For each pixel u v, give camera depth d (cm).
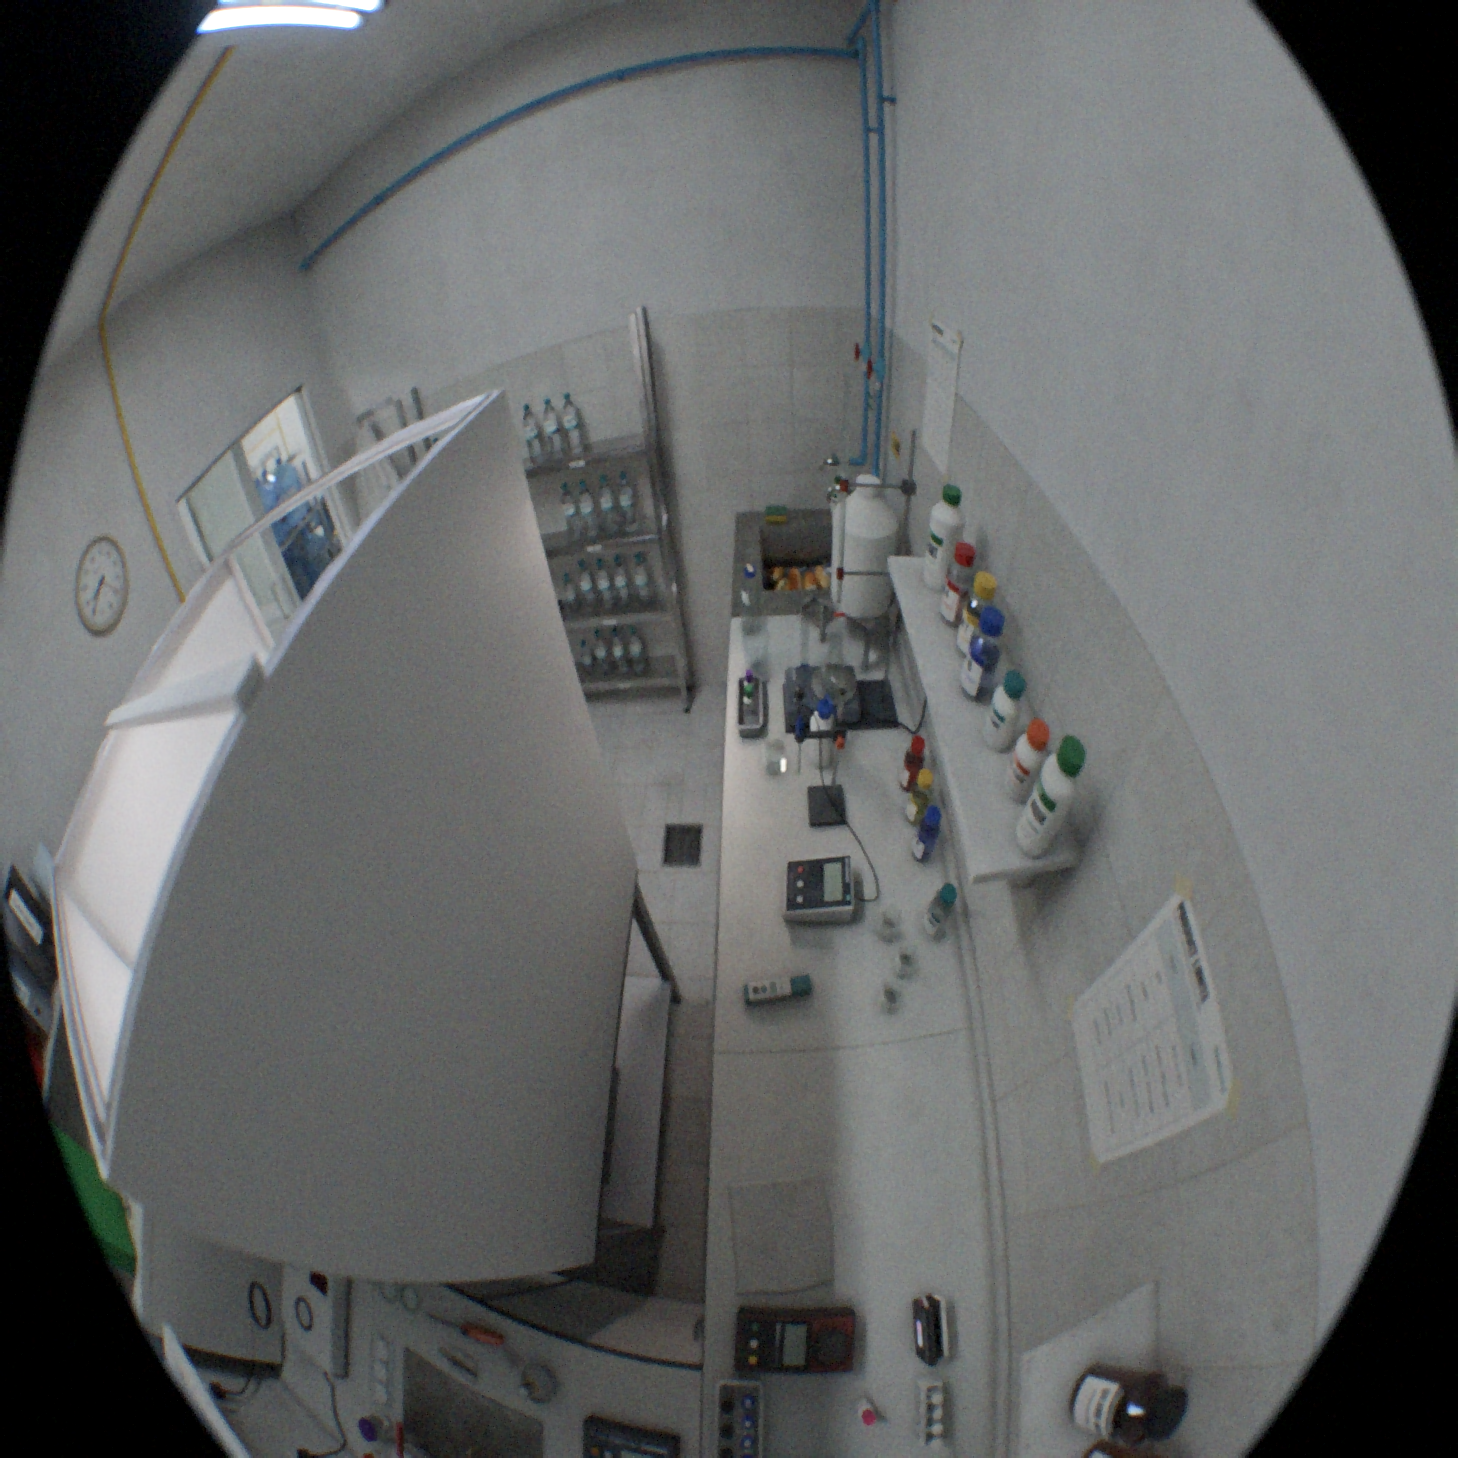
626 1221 119.3
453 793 50.0
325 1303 42.2
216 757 18.8
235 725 20.4
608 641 272.1
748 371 184.6
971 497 92.9
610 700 289.2
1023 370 62.9
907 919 108.4
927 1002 96.2
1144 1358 16.0
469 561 52.9
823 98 112.5
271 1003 20.6
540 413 192.8
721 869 120.9
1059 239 43.2
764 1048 94.9
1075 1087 50.5
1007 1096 71.8
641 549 237.5
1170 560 36.1
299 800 26.5
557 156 124.1
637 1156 132.5
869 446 187.0
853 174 131.0
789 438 202.2
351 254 125.8
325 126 61.2
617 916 109.7
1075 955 56.2
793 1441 44.7
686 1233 133.0
